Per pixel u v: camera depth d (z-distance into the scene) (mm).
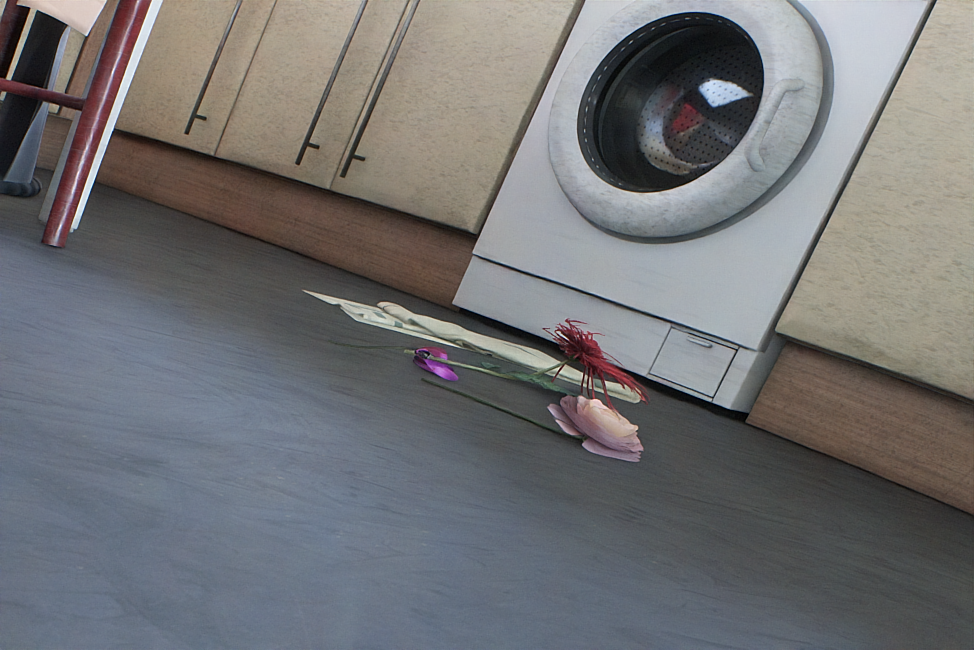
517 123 2131
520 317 2150
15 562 492
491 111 2163
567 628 626
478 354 1708
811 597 866
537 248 2105
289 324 1431
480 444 1045
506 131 2143
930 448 1713
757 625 746
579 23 2050
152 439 741
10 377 788
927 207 1652
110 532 560
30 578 481
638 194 1916
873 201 1703
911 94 1658
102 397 808
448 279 2302
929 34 1637
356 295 2036
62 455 654
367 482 796
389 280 2402
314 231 2545
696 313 1905
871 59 1707
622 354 2012
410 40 2293
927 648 826
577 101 1989
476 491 865
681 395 2036
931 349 1656
